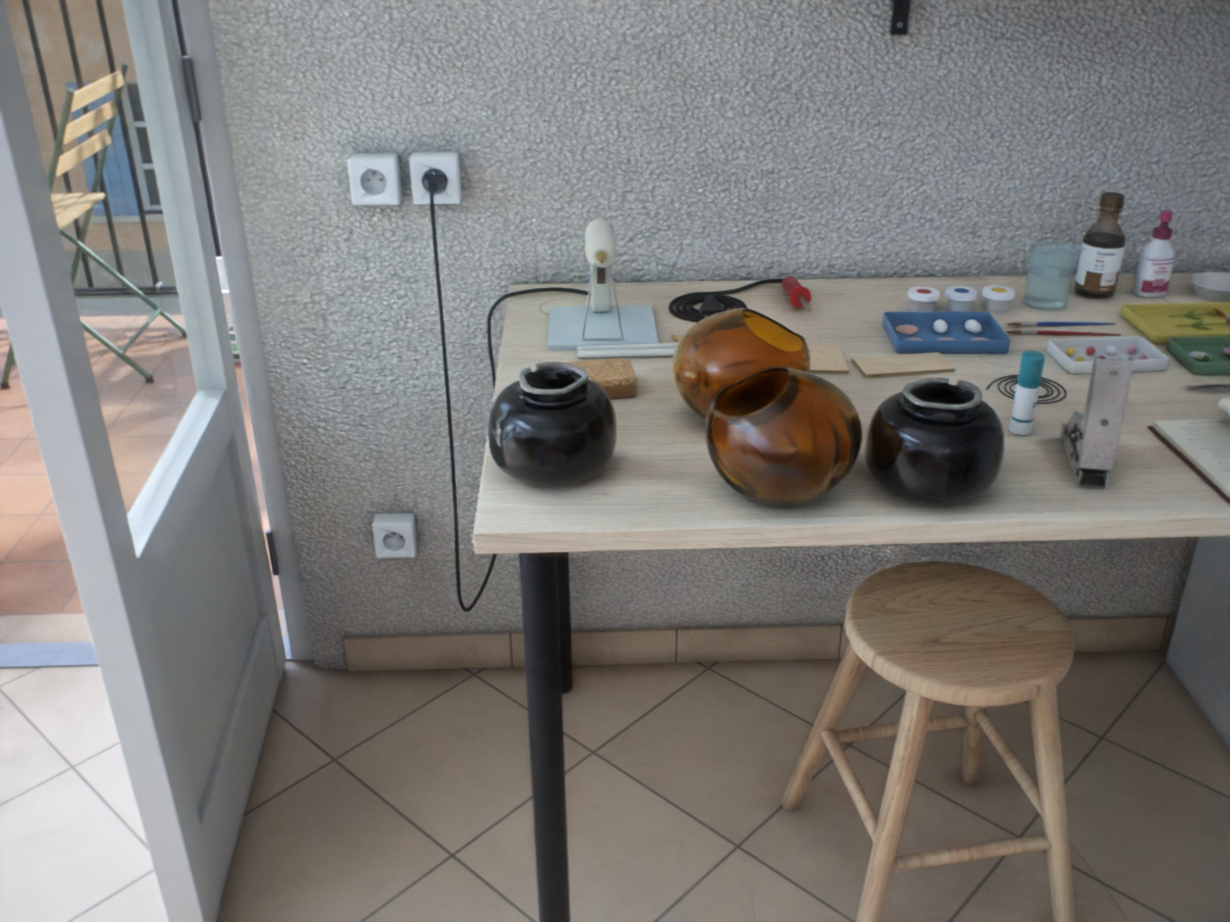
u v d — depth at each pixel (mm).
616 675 2136
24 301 1157
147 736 1423
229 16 1623
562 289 1765
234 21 1626
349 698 2083
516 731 2003
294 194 1743
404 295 1823
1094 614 2161
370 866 1739
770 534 1163
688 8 1639
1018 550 2089
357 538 2029
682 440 1328
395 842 1781
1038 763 1525
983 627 1514
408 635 2125
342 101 1682
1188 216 1807
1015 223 1803
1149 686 2099
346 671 2153
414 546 1997
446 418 1926
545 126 1709
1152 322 1638
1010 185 1774
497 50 1656
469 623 2121
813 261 1820
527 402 1204
